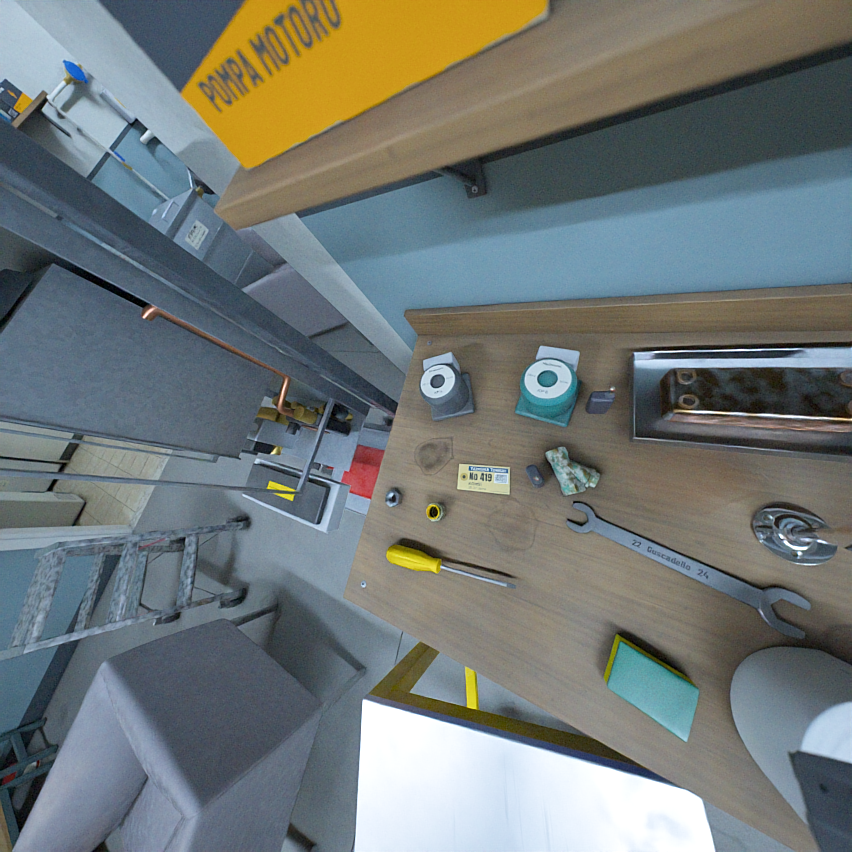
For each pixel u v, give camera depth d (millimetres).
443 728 431
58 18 282
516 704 1037
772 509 350
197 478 2269
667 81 92
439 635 451
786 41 80
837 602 309
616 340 497
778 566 335
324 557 1564
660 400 431
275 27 127
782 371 356
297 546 1661
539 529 446
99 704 928
